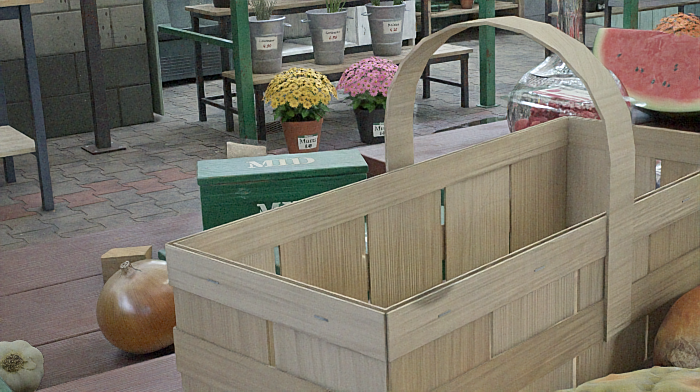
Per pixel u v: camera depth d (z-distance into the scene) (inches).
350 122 216.24
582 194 32.03
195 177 181.31
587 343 23.02
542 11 327.76
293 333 20.11
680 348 22.66
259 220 23.77
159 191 174.16
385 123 26.46
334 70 205.94
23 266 45.47
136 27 218.51
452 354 19.75
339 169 46.17
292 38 299.16
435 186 27.89
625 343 24.27
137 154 198.57
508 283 20.55
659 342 23.36
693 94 56.28
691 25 232.16
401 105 26.61
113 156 197.83
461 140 56.49
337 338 19.15
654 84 58.09
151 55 224.83
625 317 23.84
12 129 177.34
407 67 25.90
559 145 31.62
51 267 45.20
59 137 214.59
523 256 20.76
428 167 27.57
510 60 277.21
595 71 22.74
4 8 156.91
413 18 296.48
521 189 30.75
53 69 211.42
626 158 22.77
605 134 22.28
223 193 45.82
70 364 35.96
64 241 48.44
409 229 27.54
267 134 209.20
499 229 30.25
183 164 189.98
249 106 195.38
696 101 55.96
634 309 24.23
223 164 47.42
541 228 31.78
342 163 46.70
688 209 25.26
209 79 269.79
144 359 36.08
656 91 57.77
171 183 178.43
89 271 44.54
